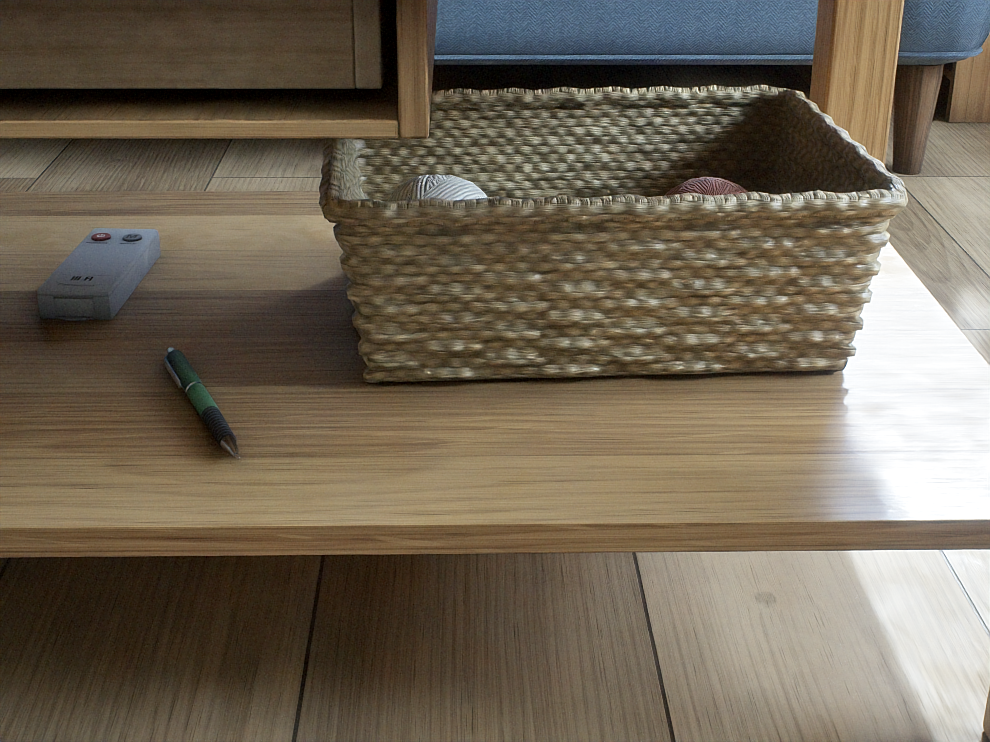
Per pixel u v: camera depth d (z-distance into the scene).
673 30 1.524
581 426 0.741
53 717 0.747
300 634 0.815
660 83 2.038
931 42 1.522
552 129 0.947
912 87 1.592
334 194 0.731
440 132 0.942
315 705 0.757
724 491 0.680
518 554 0.894
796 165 0.915
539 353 0.778
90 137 0.581
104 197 1.085
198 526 0.648
